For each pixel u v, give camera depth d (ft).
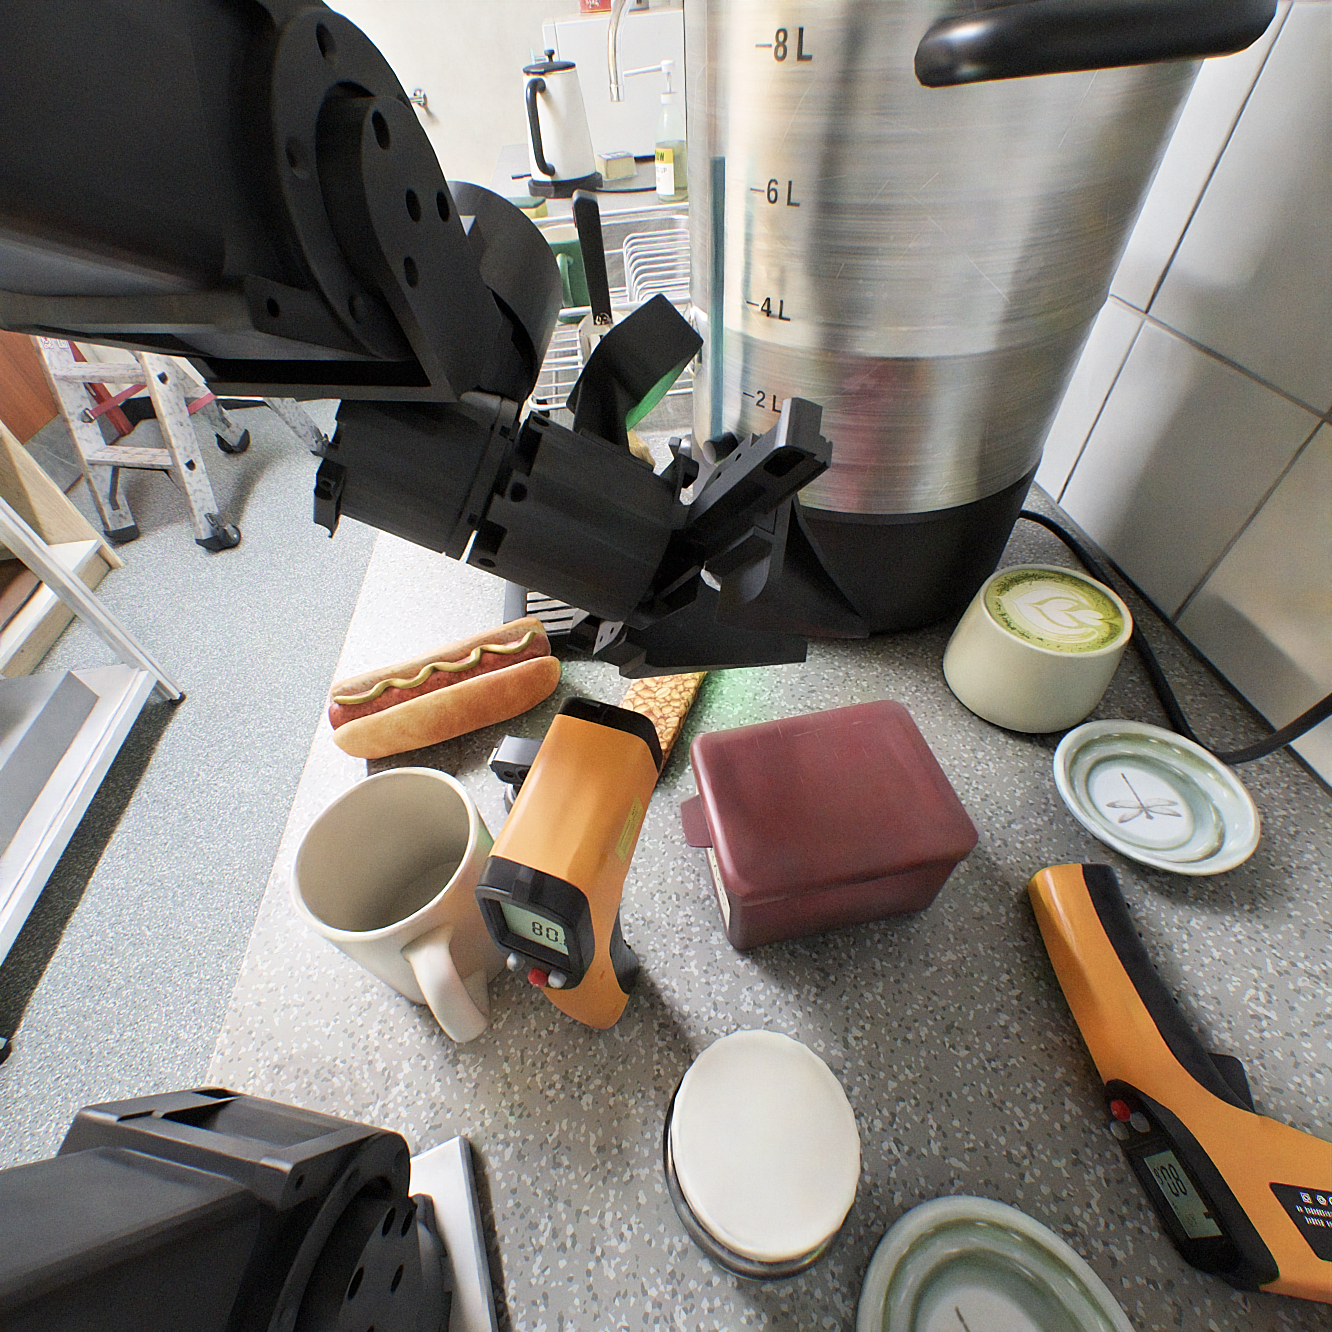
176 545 7.371
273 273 0.393
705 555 0.700
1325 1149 0.749
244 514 7.728
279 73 0.356
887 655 1.482
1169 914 1.053
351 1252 0.507
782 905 0.939
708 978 1.034
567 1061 0.968
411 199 0.451
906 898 1.015
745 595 0.661
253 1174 0.468
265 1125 0.565
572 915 0.635
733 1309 0.777
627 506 0.684
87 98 0.277
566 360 2.188
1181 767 1.189
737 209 1.001
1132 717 1.320
